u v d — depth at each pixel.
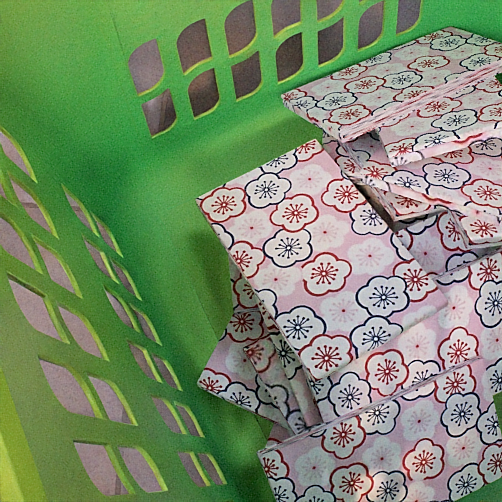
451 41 0.589
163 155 0.599
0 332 0.251
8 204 0.332
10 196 0.344
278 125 0.620
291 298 0.482
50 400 0.265
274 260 0.500
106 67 0.496
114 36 0.477
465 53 0.561
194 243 0.598
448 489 0.503
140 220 0.601
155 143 0.583
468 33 0.594
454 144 0.483
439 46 0.586
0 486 0.212
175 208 0.608
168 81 0.534
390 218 0.554
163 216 0.606
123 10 0.462
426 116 0.514
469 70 0.533
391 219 0.554
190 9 0.487
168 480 0.360
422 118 0.513
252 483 0.529
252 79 0.659
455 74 0.533
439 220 0.518
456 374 0.492
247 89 0.655
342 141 0.513
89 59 0.482
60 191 0.449
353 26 0.571
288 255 0.501
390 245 0.496
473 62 0.542
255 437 0.547
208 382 0.532
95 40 0.472
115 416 0.565
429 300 0.470
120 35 0.478
